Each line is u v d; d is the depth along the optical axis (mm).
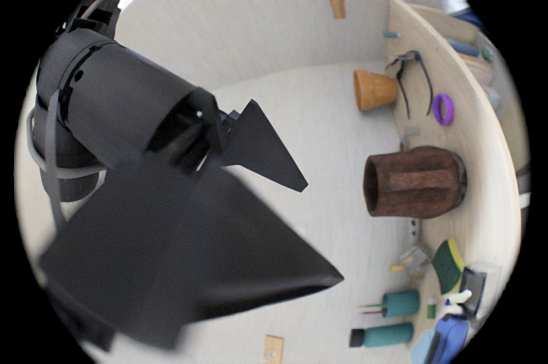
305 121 631
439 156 190
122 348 307
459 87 149
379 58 594
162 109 52
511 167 70
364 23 453
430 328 164
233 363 406
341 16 355
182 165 63
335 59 659
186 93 60
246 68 754
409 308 256
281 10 462
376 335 261
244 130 129
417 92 304
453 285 138
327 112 612
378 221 443
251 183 626
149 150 55
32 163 300
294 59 690
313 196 536
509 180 71
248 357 405
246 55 679
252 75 798
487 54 141
